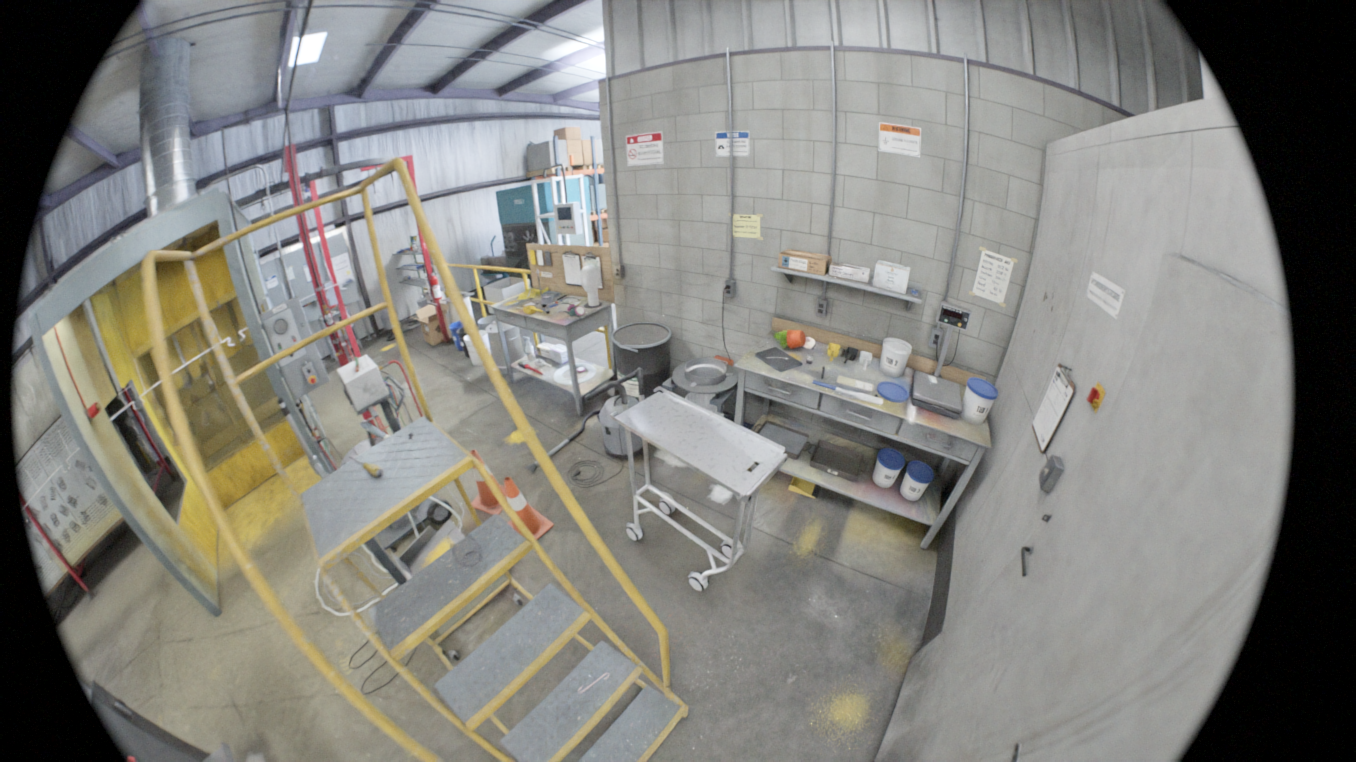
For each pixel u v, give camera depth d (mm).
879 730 1086
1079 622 380
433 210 6136
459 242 6862
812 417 2795
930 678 1013
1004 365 1641
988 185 1338
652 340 2999
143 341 1179
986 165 1291
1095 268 674
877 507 2284
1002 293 1545
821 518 2278
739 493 1349
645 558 2137
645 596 1915
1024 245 1338
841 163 1835
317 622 1507
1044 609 548
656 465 2835
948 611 1301
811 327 2448
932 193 1583
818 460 2469
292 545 1977
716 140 2222
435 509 2265
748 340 2851
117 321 871
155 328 239
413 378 1185
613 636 1159
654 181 2666
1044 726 291
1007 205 1312
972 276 1637
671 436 1681
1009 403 1450
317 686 1152
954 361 1918
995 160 1240
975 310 1704
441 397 3827
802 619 1699
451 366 4471
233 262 1223
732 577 1984
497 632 1043
